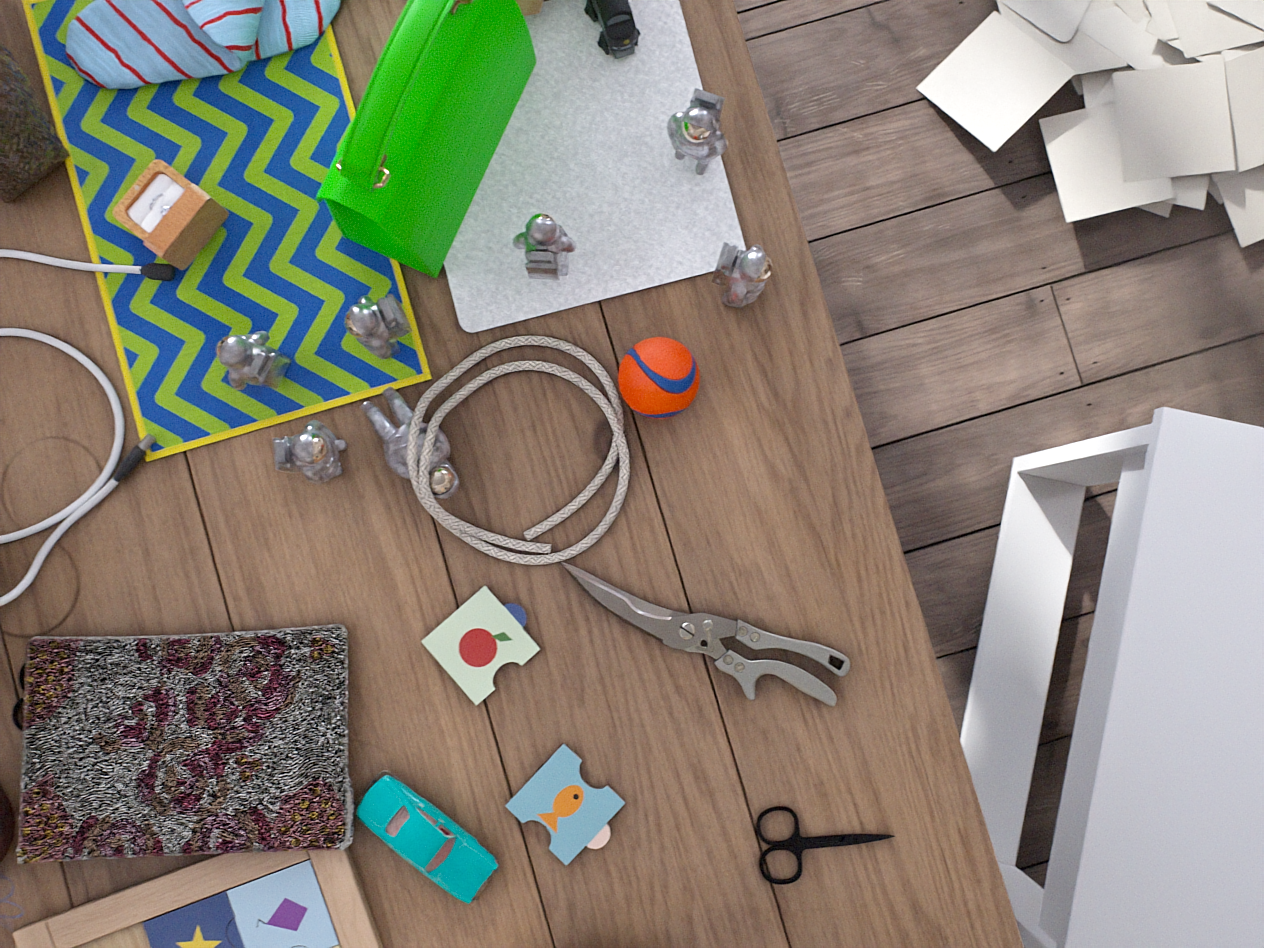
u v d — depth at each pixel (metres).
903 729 0.985
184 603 0.990
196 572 0.992
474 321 1.002
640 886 0.977
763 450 1.000
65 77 1.015
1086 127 1.749
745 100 1.018
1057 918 1.312
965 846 0.980
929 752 0.984
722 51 1.021
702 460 0.999
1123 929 1.208
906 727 0.986
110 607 0.990
